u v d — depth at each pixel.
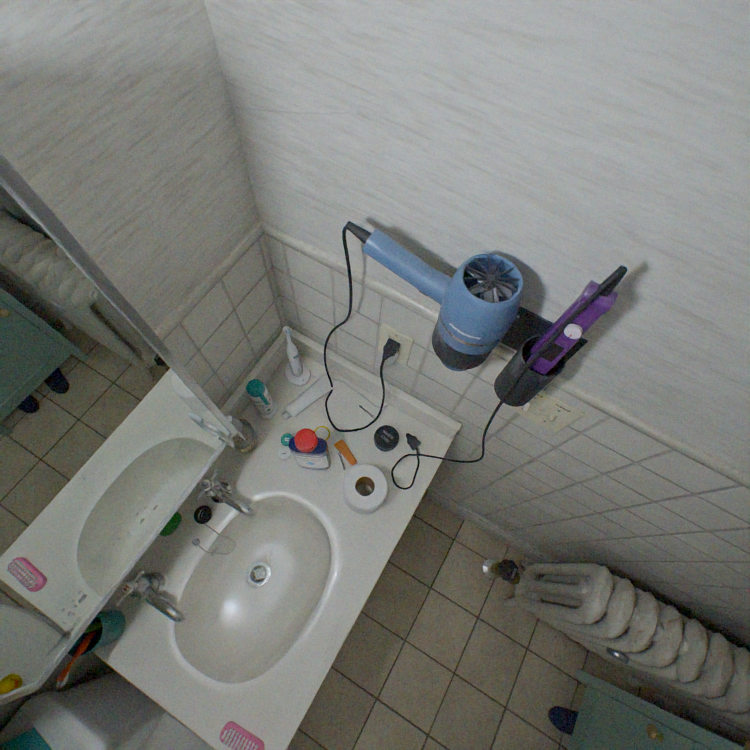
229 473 1.033
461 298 0.503
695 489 0.732
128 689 1.079
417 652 1.589
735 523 0.752
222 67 0.536
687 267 0.425
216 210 0.660
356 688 1.532
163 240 0.595
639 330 0.520
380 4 0.381
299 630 0.957
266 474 1.037
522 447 0.964
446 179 0.494
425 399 1.036
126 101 0.452
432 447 1.088
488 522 1.660
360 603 0.931
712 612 1.175
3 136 0.373
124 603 0.906
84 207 0.469
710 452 0.633
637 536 1.026
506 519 1.513
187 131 0.539
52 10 0.360
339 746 1.461
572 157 0.399
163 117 0.499
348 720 1.492
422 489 1.043
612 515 1.004
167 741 1.147
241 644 0.998
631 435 0.705
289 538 1.111
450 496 1.667
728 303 0.432
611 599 1.118
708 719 1.356
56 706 0.859
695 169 0.354
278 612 1.040
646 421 0.654
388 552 0.978
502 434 0.965
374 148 0.513
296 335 1.104
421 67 0.406
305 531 1.110
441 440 1.097
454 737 1.489
